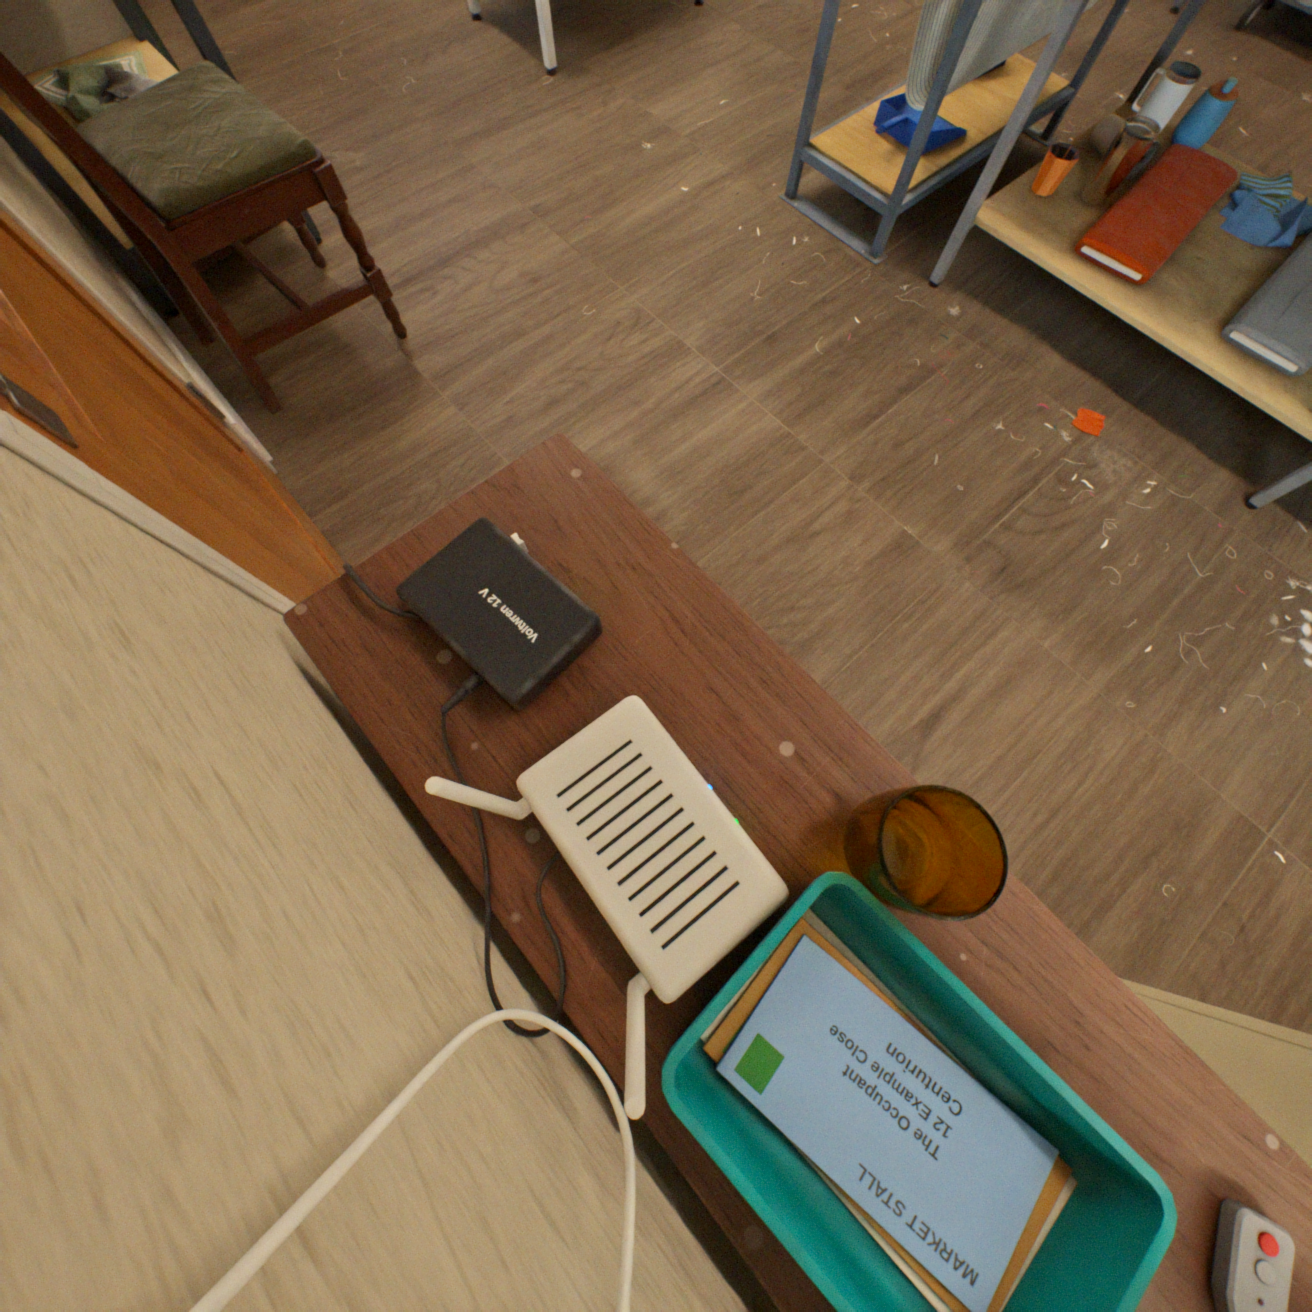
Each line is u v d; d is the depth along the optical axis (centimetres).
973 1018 33.6
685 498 144.2
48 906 14.8
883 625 132.9
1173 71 154.1
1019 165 192.4
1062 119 201.6
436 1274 16.9
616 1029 36.2
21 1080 11.8
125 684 24.7
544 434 150.4
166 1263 11.6
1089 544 141.4
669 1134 34.3
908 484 146.8
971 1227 32.1
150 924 17.1
